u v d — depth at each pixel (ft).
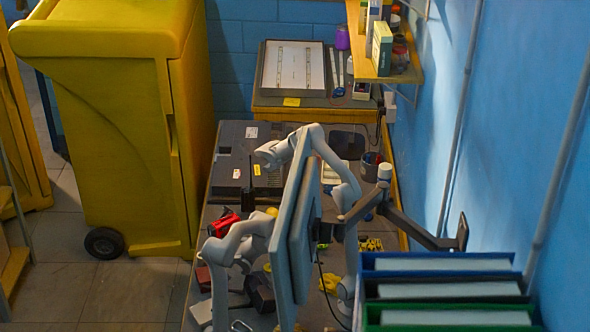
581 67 3.396
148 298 11.020
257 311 7.393
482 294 3.793
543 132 3.910
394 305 3.638
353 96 10.986
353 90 10.994
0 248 10.581
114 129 10.243
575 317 3.411
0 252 10.580
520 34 4.348
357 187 6.937
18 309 10.626
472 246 5.443
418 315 3.633
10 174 10.317
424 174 7.559
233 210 8.900
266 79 11.307
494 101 4.903
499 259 4.035
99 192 10.904
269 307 7.373
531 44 4.138
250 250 7.021
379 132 10.116
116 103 9.921
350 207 6.980
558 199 3.666
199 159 11.277
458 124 5.794
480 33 5.314
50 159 13.791
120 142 10.384
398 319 3.600
